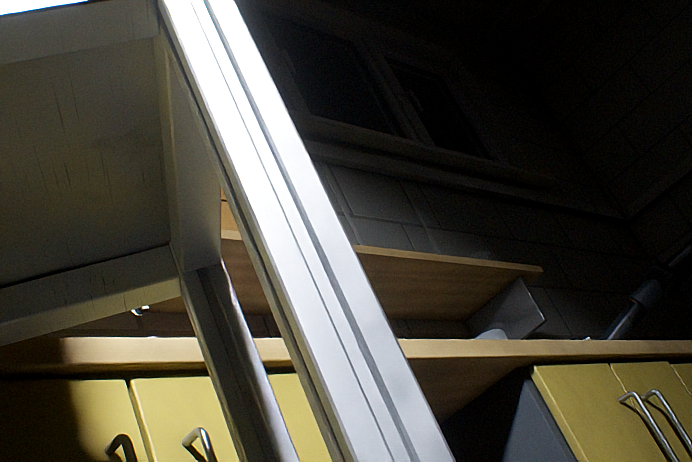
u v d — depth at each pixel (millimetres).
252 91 453
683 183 4061
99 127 618
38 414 820
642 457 1491
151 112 626
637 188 4225
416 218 2955
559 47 4613
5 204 646
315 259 407
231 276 1918
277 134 438
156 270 752
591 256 3712
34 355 841
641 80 4260
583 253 3678
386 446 352
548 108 4631
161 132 648
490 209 3375
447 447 355
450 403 1485
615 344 1675
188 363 962
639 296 2648
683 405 1728
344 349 375
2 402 805
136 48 571
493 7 4522
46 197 657
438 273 2337
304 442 1013
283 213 411
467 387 1447
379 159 2990
